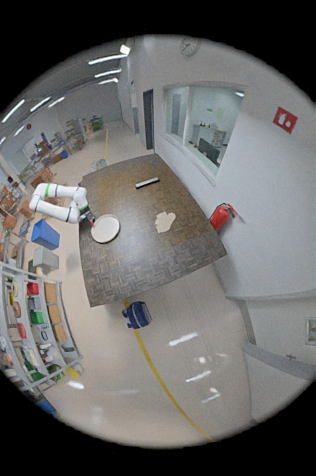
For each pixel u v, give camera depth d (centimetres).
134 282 85.8
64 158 366.5
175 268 90.6
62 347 95.6
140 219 107.7
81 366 93.5
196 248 97.3
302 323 34.2
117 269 89.4
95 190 125.8
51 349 67.3
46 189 61.2
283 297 54.9
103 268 89.3
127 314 115.9
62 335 102.3
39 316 81.1
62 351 93.0
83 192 79.9
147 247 97.1
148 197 118.7
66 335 109.9
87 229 103.6
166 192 121.9
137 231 102.8
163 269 90.2
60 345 97.9
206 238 101.0
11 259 122.7
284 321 58.5
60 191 71.1
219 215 103.0
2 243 98.5
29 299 87.4
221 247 97.8
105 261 91.6
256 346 96.7
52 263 152.1
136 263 91.8
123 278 86.8
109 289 82.8
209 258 93.9
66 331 113.1
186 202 116.7
